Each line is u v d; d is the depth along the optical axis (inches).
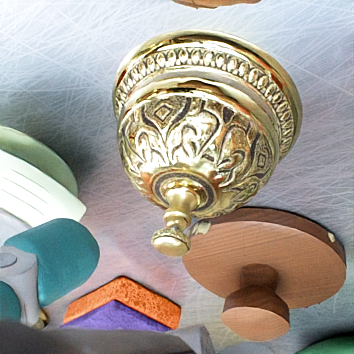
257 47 8.27
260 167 8.35
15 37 9.26
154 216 12.94
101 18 8.53
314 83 8.64
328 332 16.04
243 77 8.22
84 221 13.88
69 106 10.40
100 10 8.41
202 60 8.16
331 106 8.95
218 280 13.60
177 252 7.69
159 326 15.81
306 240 11.30
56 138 11.30
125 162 8.76
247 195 8.59
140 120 8.16
